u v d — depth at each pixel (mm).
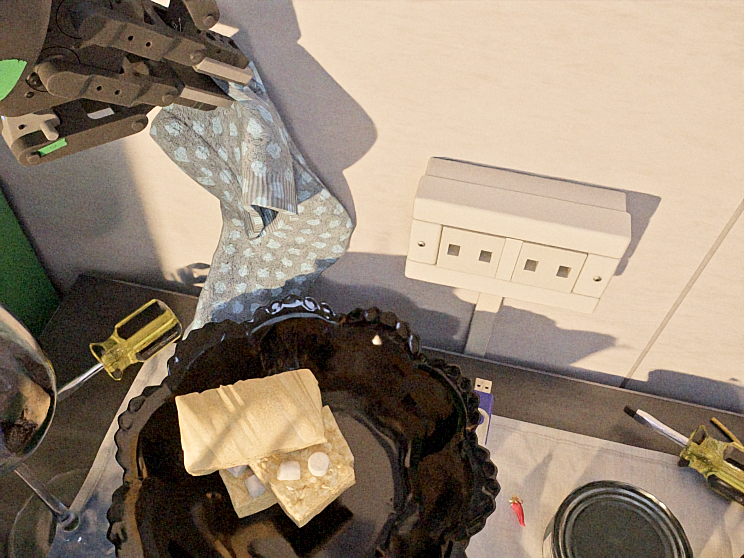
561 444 492
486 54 347
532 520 457
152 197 497
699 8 305
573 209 380
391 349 477
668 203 393
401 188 433
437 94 372
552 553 418
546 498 467
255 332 478
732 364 491
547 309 491
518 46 340
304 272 500
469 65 354
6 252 533
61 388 487
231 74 330
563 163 389
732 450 455
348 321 483
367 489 454
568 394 519
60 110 302
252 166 345
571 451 489
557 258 391
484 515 396
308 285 509
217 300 481
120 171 483
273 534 434
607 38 326
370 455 469
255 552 427
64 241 568
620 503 435
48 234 565
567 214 377
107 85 280
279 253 483
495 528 453
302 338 490
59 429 487
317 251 481
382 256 488
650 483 476
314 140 418
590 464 483
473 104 372
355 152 418
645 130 360
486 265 410
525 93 359
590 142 373
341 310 552
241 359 479
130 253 559
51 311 612
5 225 526
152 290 565
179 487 437
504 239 389
